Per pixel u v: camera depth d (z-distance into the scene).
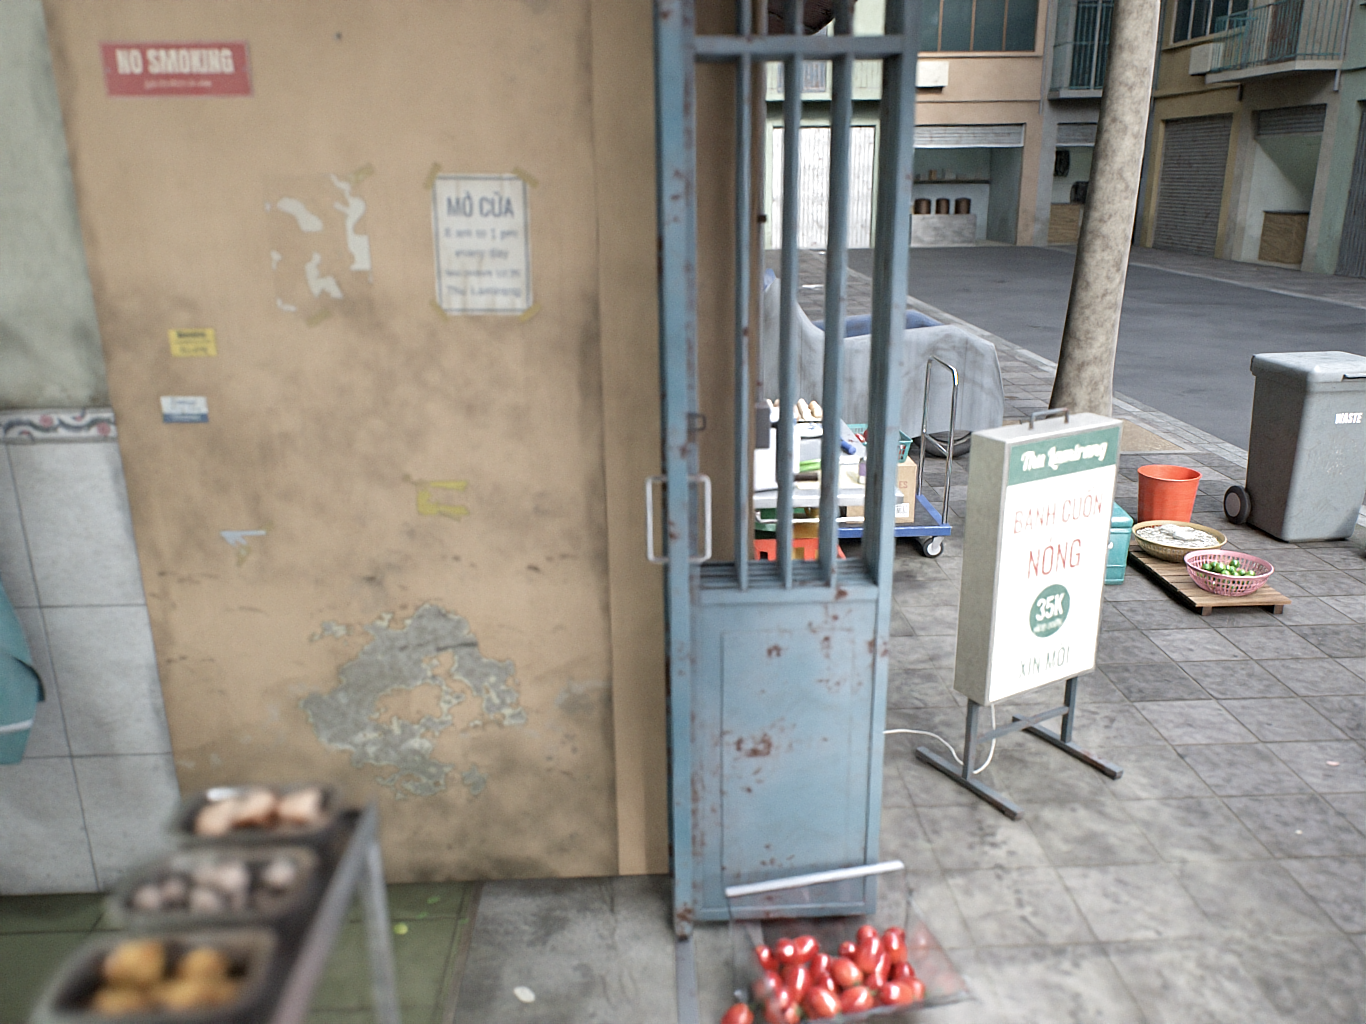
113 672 2.628
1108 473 3.100
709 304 2.415
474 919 2.693
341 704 2.676
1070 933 2.622
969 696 3.142
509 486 2.525
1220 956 2.540
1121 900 2.740
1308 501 5.199
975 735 3.185
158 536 2.528
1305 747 3.448
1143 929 2.634
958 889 2.788
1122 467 6.671
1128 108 6.666
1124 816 3.092
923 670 4.005
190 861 1.054
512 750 2.734
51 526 2.511
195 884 1.014
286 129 2.270
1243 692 3.808
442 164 2.303
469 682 2.671
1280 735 3.519
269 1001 0.956
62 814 2.741
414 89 2.257
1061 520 3.049
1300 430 5.077
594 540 2.573
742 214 2.142
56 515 2.504
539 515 2.549
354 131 2.277
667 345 2.149
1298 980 2.460
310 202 2.316
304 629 2.613
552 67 2.254
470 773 2.748
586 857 2.838
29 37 2.199
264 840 1.096
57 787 2.717
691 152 2.087
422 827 2.792
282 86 2.245
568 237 2.359
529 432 2.487
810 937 2.437
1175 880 2.817
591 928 2.659
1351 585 4.762
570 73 2.259
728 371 2.462
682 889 2.538
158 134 2.264
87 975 0.924
